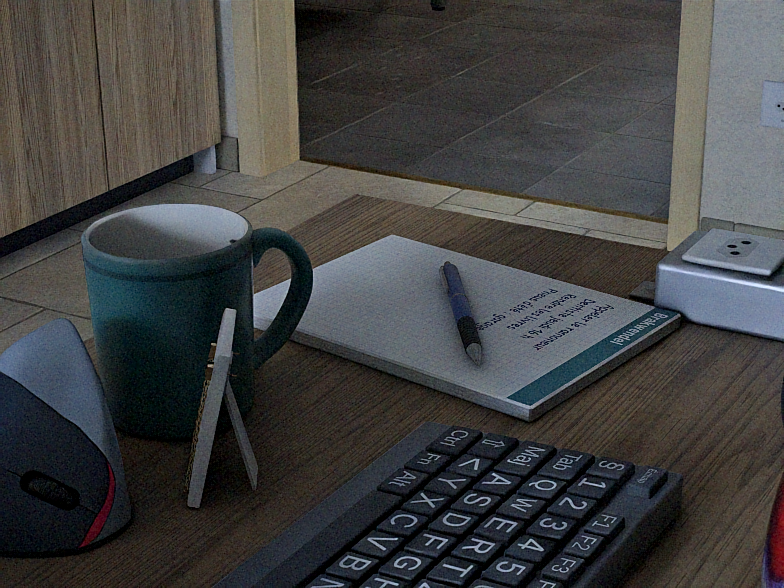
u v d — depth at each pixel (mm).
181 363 727
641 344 832
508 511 642
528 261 962
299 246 775
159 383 731
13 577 638
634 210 3251
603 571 610
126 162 3199
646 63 4404
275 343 787
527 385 779
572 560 602
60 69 2973
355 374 814
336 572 606
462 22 4916
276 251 982
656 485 659
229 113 3478
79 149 3064
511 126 3833
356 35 4759
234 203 3317
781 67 2798
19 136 2910
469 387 779
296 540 640
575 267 952
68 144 3033
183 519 679
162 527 673
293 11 3461
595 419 764
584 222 3185
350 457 730
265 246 763
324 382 805
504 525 631
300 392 795
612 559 616
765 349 838
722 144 2906
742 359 826
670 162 3552
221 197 3354
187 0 3275
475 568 602
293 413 773
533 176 3467
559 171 3499
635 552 638
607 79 4244
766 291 838
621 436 747
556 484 662
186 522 677
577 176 3465
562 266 954
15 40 2854
